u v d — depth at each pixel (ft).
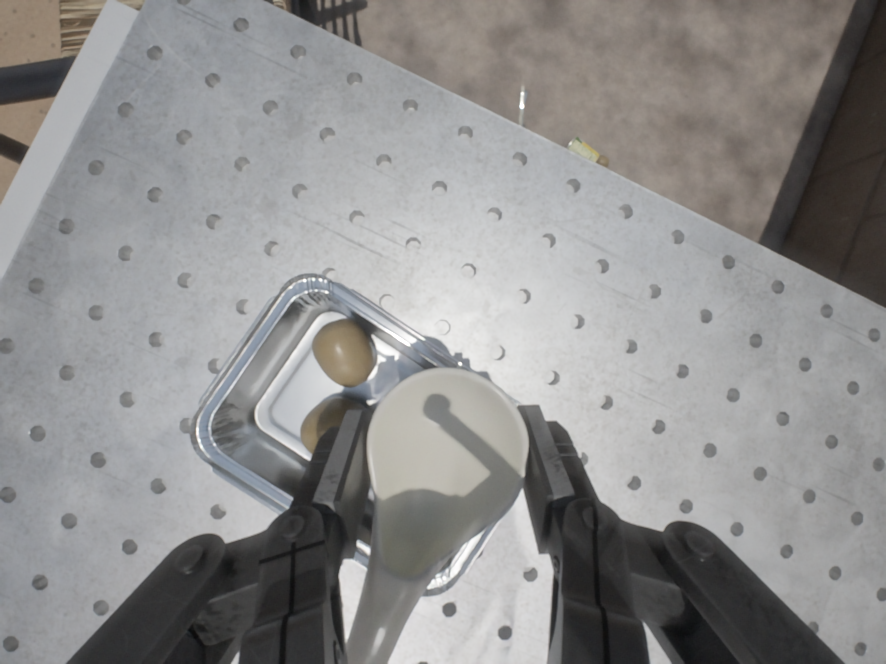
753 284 0.997
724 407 0.986
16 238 0.899
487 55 3.990
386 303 0.978
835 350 1.008
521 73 4.009
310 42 0.938
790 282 1.003
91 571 0.887
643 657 0.165
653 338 0.978
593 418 0.965
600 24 4.070
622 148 4.061
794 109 4.188
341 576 0.921
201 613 0.223
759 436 0.991
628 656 0.165
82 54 0.915
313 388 0.921
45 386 0.888
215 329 0.913
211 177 0.919
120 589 0.890
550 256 0.965
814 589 0.993
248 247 0.921
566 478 0.282
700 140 4.115
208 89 0.922
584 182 0.974
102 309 0.932
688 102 4.115
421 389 0.345
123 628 0.195
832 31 4.234
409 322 0.941
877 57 3.952
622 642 0.170
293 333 0.874
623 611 0.195
